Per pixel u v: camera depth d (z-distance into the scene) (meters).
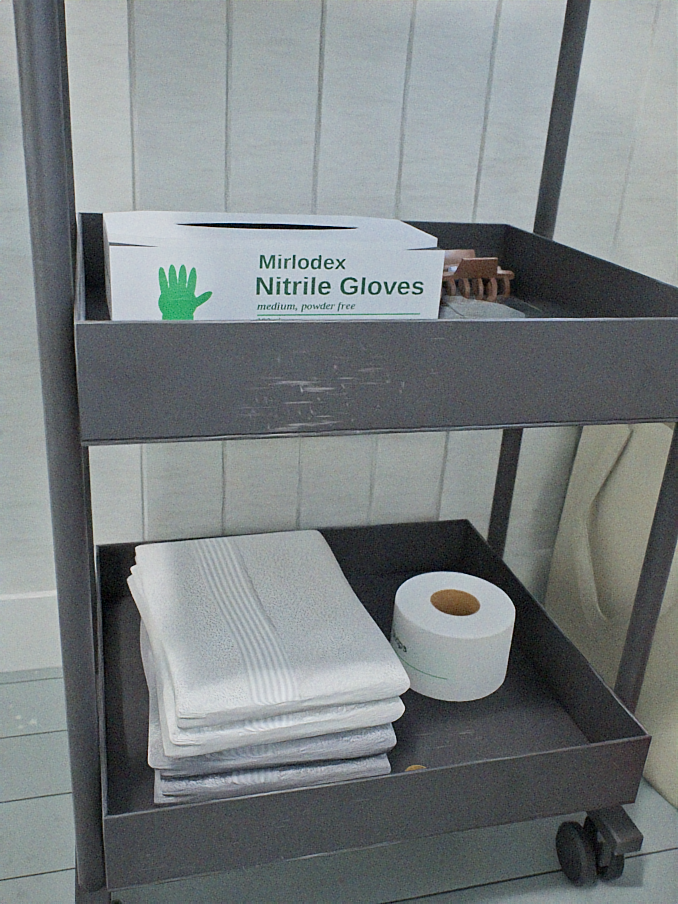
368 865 0.735
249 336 0.427
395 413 0.465
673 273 0.971
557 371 0.481
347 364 0.447
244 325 0.425
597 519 0.902
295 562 0.750
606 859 0.708
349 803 0.571
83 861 0.587
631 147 0.898
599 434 0.919
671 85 0.880
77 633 0.515
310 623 0.664
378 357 0.450
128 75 0.750
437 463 0.987
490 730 0.707
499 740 0.697
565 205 0.902
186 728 0.576
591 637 0.914
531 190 0.886
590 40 0.841
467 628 0.722
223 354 0.428
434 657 0.722
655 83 0.875
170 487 0.913
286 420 0.451
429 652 0.723
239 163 0.802
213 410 0.438
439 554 0.928
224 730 0.588
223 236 0.605
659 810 0.813
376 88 0.807
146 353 0.418
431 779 0.582
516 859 0.751
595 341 0.480
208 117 0.780
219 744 0.588
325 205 0.838
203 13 0.746
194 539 0.845
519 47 0.826
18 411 0.841
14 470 0.863
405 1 0.784
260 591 0.703
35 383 0.834
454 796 0.594
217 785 0.609
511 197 0.883
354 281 0.634
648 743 0.624
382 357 0.450
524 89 0.843
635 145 0.896
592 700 0.693
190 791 0.605
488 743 0.693
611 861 0.714
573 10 0.685
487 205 0.880
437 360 0.459
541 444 1.013
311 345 0.438
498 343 0.465
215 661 0.613
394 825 0.590
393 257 0.635
